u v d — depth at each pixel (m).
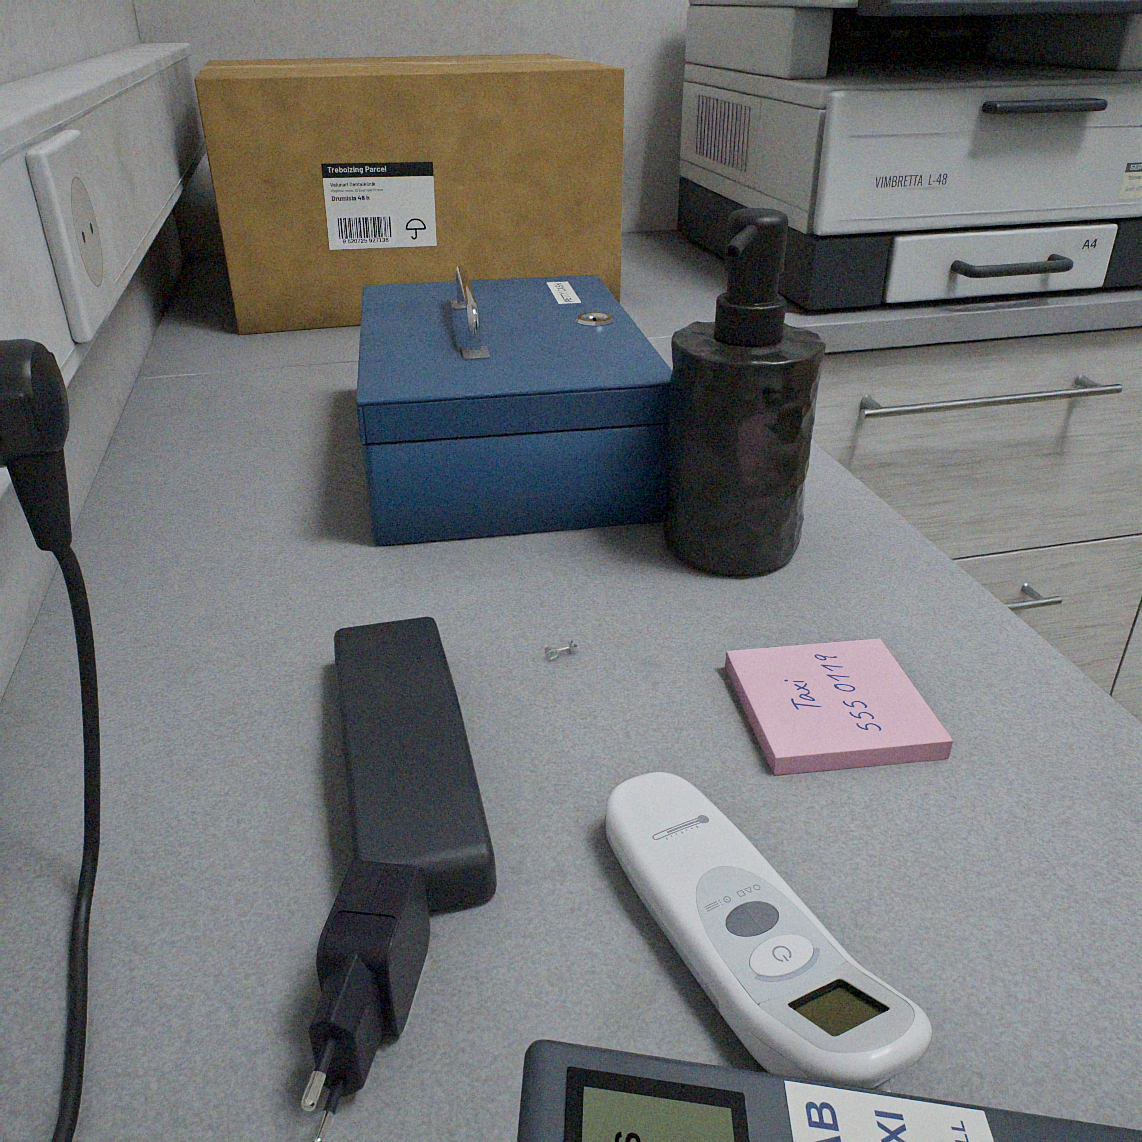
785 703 0.430
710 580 0.540
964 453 1.090
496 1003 0.314
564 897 0.351
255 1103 0.286
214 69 0.923
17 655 0.498
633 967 0.325
